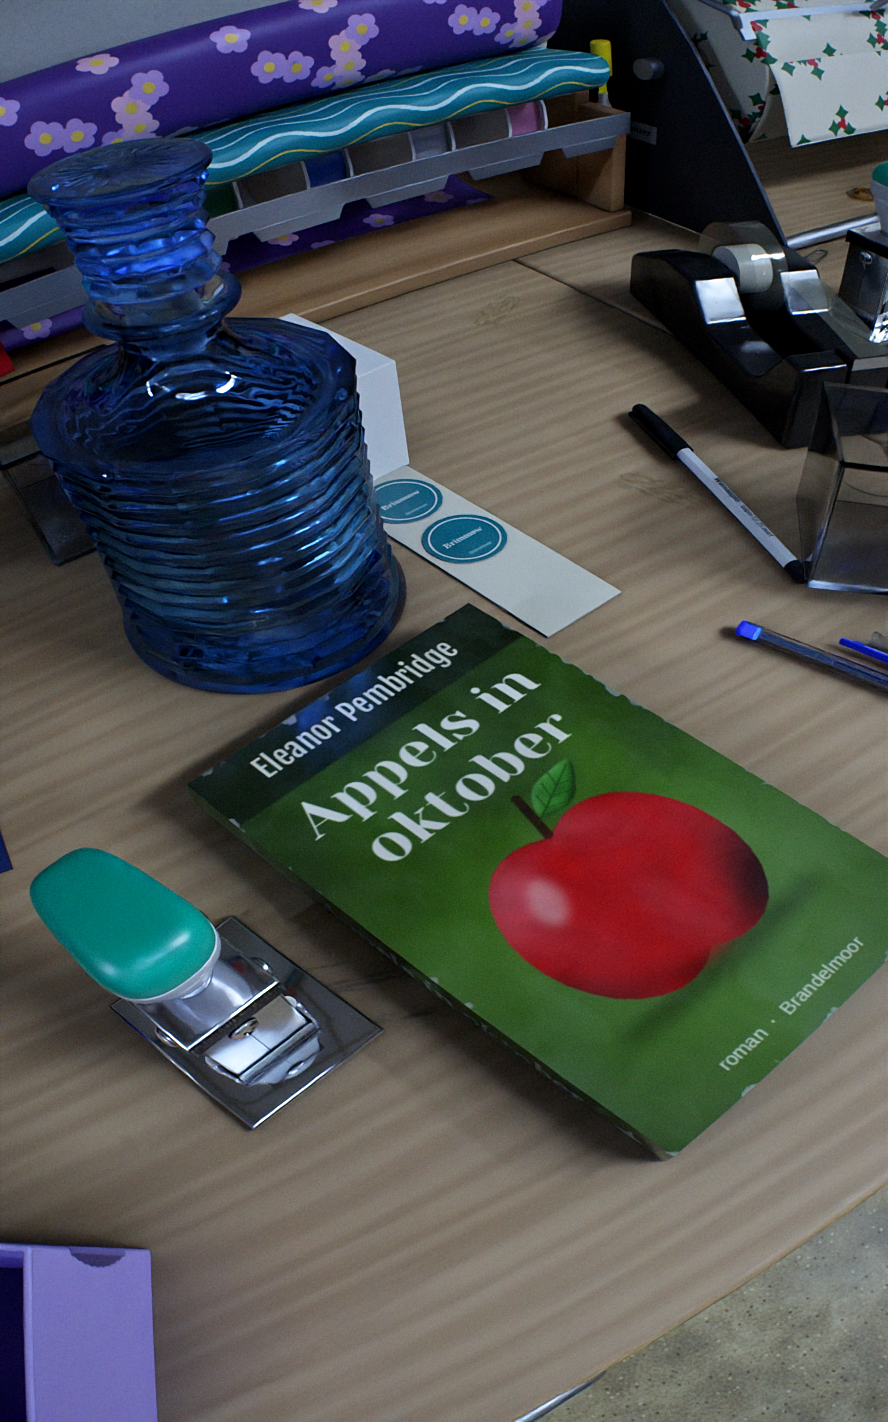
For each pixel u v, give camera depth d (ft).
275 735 1.273
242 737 1.375
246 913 1.220
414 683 1.309
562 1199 0.992
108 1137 1.054
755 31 1.684
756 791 1.186
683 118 1.915
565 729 1.254
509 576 1.515
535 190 2.249
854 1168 0.984
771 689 1.373
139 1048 1.120
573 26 1.914
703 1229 0.959
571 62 1.694
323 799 1.214
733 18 1.641
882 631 1.423
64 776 1.353
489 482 1.649
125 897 0.796
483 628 1.356
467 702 1.286
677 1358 3.090
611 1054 1.010
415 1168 1.023
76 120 1.376
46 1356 0.639
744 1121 1.030
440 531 1.576
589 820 1.178
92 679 1.451
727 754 1.316
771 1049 0.999
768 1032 1.011
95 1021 1.142
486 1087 1.076
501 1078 1.081
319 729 1.275
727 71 1.818
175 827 1.297
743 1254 0.938
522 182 2.283
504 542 1.554
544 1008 1.045
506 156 1.865
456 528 1.578
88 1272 0.776
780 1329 3.122
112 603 1.538
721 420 1.723
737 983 1.047
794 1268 3.266
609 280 2.034
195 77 1.419
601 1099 0.981
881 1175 0.976
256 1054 1.043
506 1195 0.999
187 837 1.287
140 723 1.399
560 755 1.232
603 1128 1.038
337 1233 0.981
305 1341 0.906
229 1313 0.927
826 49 1.772
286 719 1.389
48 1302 0.674
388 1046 1.111
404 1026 1.125
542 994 1.055
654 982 1.055
